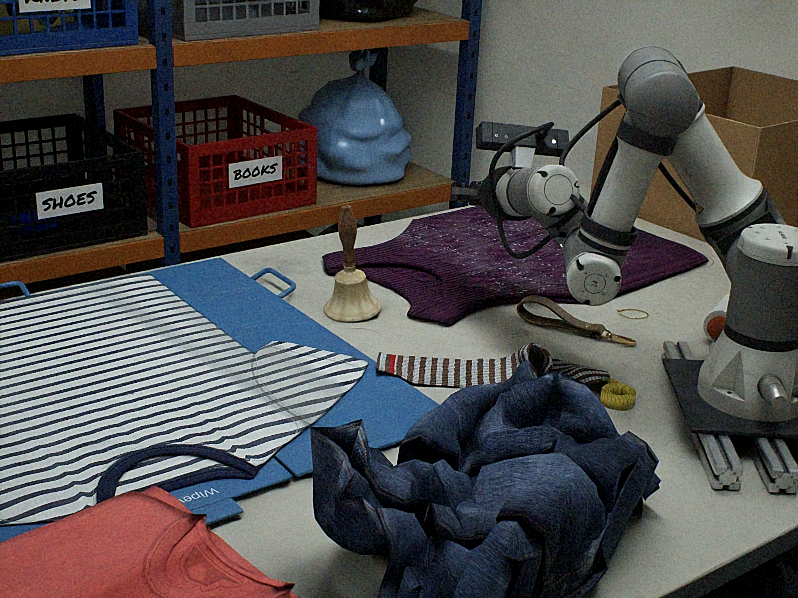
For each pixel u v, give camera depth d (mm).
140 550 931
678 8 2465
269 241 2987
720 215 1344
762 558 1136
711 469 1230
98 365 1390
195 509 1123
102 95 2815
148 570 911
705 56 2432
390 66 3379
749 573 1570
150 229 2631
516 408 1182
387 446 1257
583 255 1293
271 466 1202
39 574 888
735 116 2302
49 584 881
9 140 2774
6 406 1287
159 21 2402
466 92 2983
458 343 1528
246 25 2553
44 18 2464
